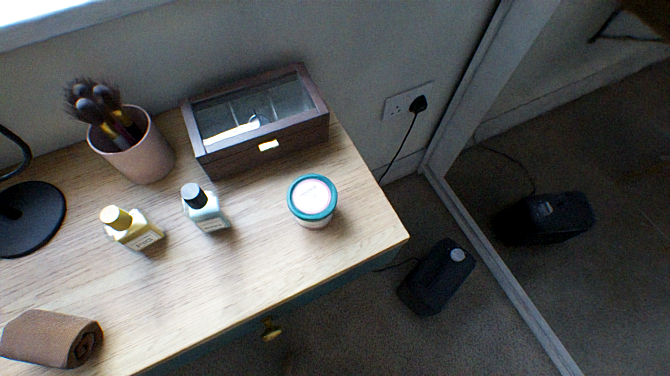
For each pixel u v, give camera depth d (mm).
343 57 682
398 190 1369
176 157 551
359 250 487
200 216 437
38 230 488
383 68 770
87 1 382
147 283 466
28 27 375
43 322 399
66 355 382
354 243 491
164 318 447
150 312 450
